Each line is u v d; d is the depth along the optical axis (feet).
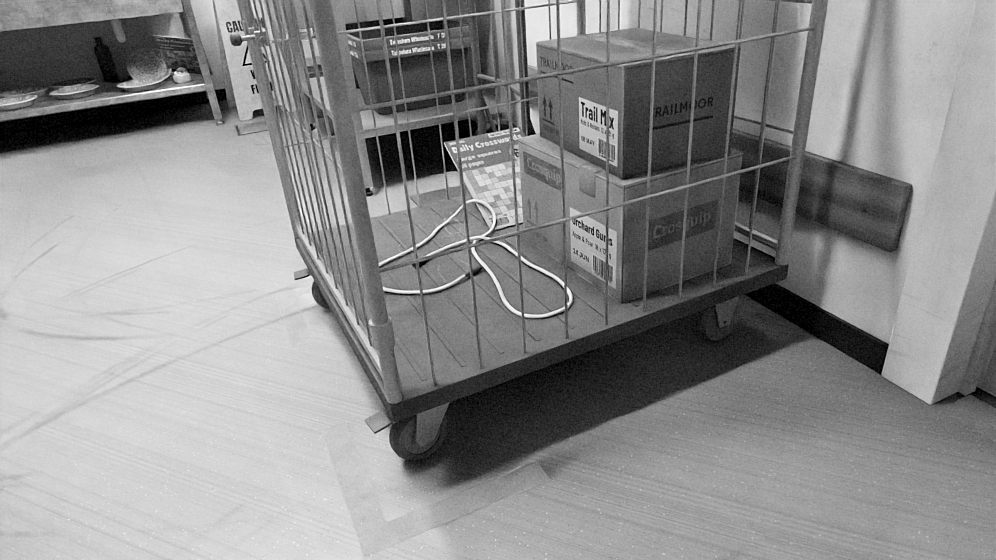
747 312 4.679
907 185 3.486
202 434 3.914
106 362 4.670
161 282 5.725
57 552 3.215
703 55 3.392
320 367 4.438
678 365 4.191
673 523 3.118
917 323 3.650
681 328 4.557
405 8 9.718
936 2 3.159
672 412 3.805
